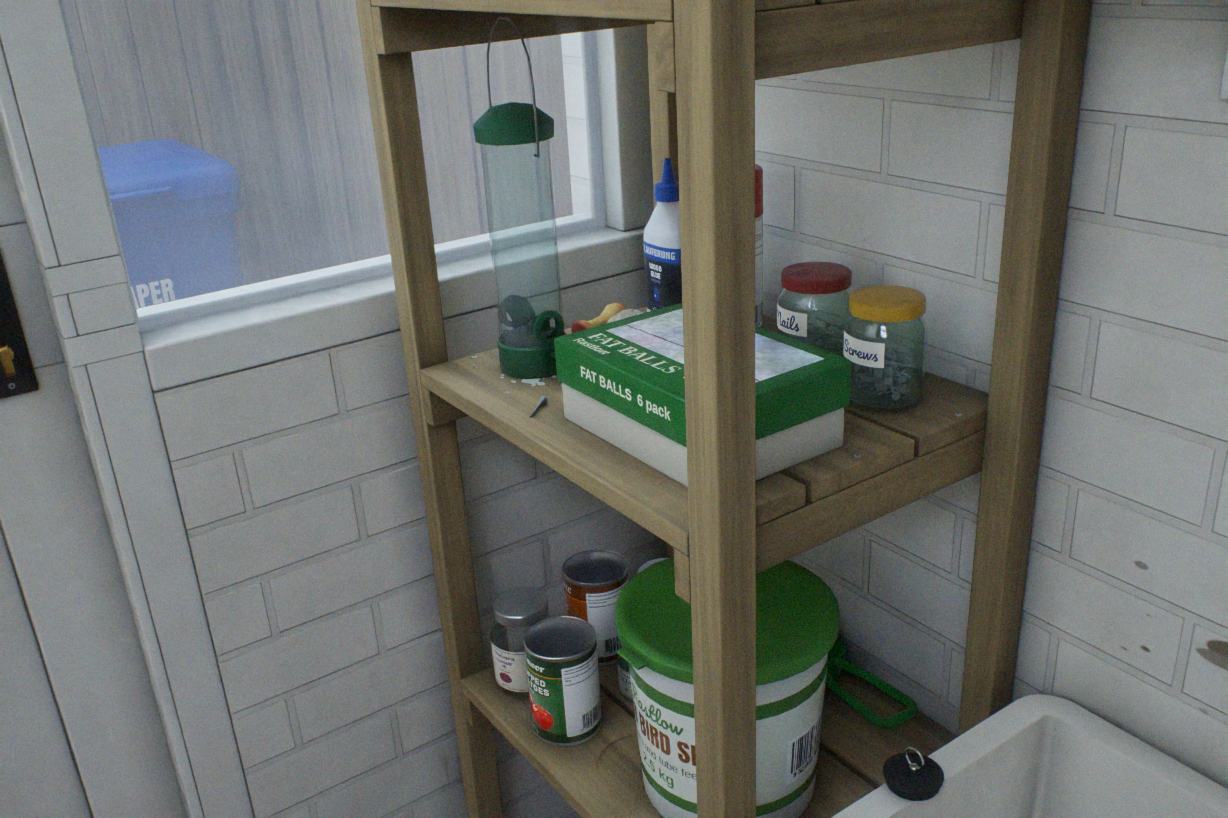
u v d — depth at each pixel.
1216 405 0.812
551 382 1.056
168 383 1.035
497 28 1.027
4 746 1.109
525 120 0.973
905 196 0.999
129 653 1.143
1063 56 0.803
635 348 0.914
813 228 1.107
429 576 1.272
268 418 1.101
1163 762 0.912
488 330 1.217
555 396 1.024
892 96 0.980
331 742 1.264
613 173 1.285
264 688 1.192
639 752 1.133
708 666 0.804
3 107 0.894
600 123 1.279
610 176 1.292
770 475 0.856
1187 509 0.854
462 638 1.245
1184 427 0.837
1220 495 0.828
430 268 1.082
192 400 1.052
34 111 0.908
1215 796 0.875
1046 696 0.996
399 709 1.305
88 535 1.082
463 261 1.223
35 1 0.885
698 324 0.701
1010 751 0.959
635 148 1.276
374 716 1.288
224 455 1.086
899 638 1.168
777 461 0.855
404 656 1.286
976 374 0.988
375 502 1.201
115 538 1.068
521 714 1.198
